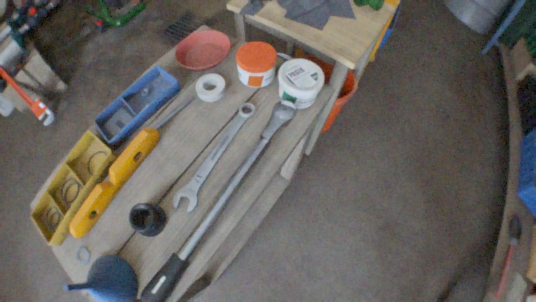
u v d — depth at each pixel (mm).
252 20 590
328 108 665
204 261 311
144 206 307
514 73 1004
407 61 1251
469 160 970
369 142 1012
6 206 841
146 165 372
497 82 1248
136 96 429
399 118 1069
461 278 724
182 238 324
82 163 368
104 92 1145
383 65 1223
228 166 372
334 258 809
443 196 895
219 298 749
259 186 358
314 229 858
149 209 305
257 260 811
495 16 1302
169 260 285
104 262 277
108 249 310
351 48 490
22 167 946
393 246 817
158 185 357
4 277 666
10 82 789
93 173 361
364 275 775
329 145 1005
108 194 327
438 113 1090
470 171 943
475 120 1080
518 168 716
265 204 762
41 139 1023
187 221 335
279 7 555
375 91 1137
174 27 1362
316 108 418
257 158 350
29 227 809
